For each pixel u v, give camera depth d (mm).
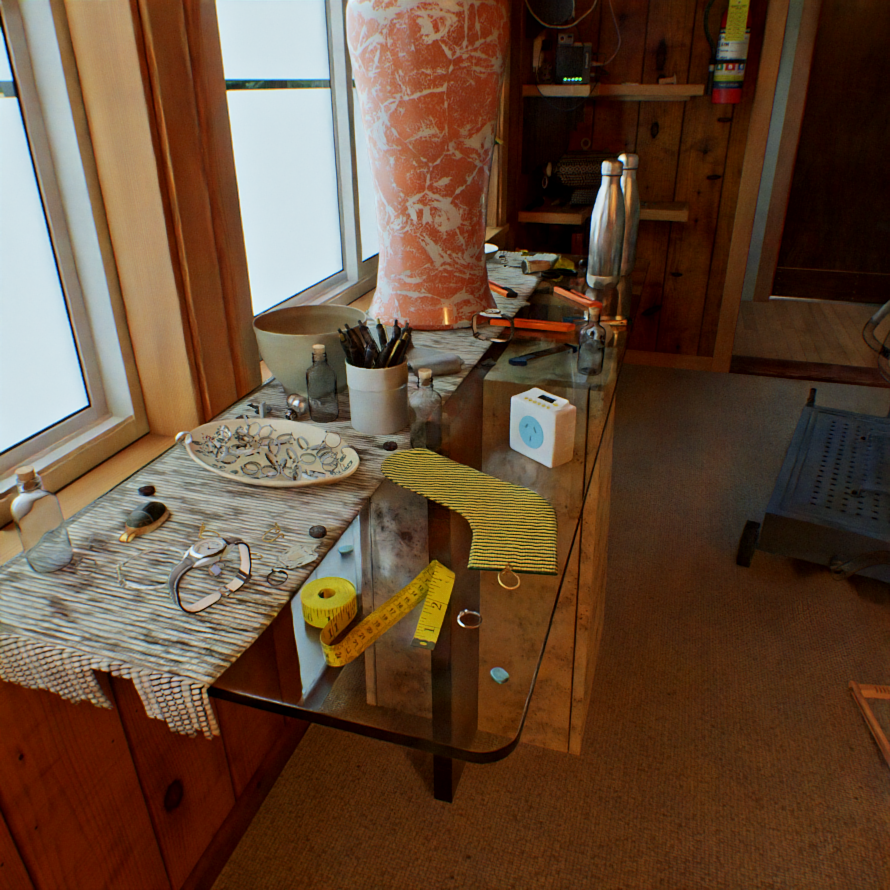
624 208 1524
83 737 875
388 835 1266
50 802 834
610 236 1528
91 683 574
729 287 3097
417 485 817
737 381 3165
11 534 821
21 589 650
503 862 1219
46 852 836
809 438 2241
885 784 1343
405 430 949
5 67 816
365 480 831
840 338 3686
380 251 1353
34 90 852
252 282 1364
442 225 1264
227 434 919
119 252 940
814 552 1837
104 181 901
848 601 1822
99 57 833
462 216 1270
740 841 1247
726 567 1957
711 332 3217
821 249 4180
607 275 1565
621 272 1693
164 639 586
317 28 1470
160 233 909
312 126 1503
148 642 581
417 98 1155
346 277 1743
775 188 4019
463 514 762
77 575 673
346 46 1514
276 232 1423
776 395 3021
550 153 2720
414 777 1373
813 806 1305
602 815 1296
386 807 1316
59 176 897
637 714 1505
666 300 3217
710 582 1899
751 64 2746
